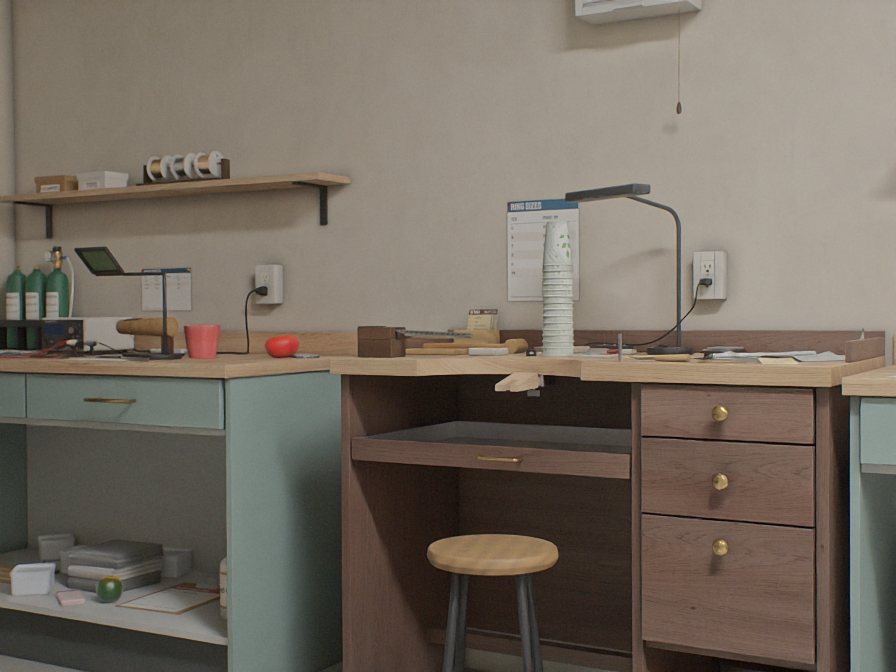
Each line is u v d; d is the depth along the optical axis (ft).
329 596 11.357
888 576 8.632
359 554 9.826
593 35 10.539
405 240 11.563
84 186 13.101
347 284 11.915
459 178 11.247
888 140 9.333
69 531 13.905
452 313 11.320
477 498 11.184
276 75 12.294
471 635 10.552
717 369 8.048
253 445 10.352
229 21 12.584
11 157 14.238
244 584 10.261
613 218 10.484
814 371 7.730
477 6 11.108
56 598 11.718
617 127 10.446
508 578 11.040
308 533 11.058
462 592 9.136
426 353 10.047
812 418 7.785
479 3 11.097
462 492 11.263
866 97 9.407
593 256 10.587
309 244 12.137
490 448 9.039
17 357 11.650
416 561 10.617
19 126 14.211
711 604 8.150
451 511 11.162
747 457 8.001
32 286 13.633
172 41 12.985
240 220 12.577
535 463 8.853
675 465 8.252
